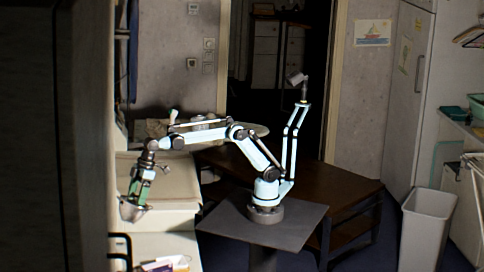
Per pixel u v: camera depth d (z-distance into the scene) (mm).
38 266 628
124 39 4018
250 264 2760
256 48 7613
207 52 4700
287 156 4657
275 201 2680
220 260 4002
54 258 630
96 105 884
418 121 4615
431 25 4453
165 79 4677
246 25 7914
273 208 2692
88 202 732
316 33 7320
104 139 1058
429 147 4689
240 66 8021
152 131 3724
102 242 939
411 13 4768
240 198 2884
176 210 2726
